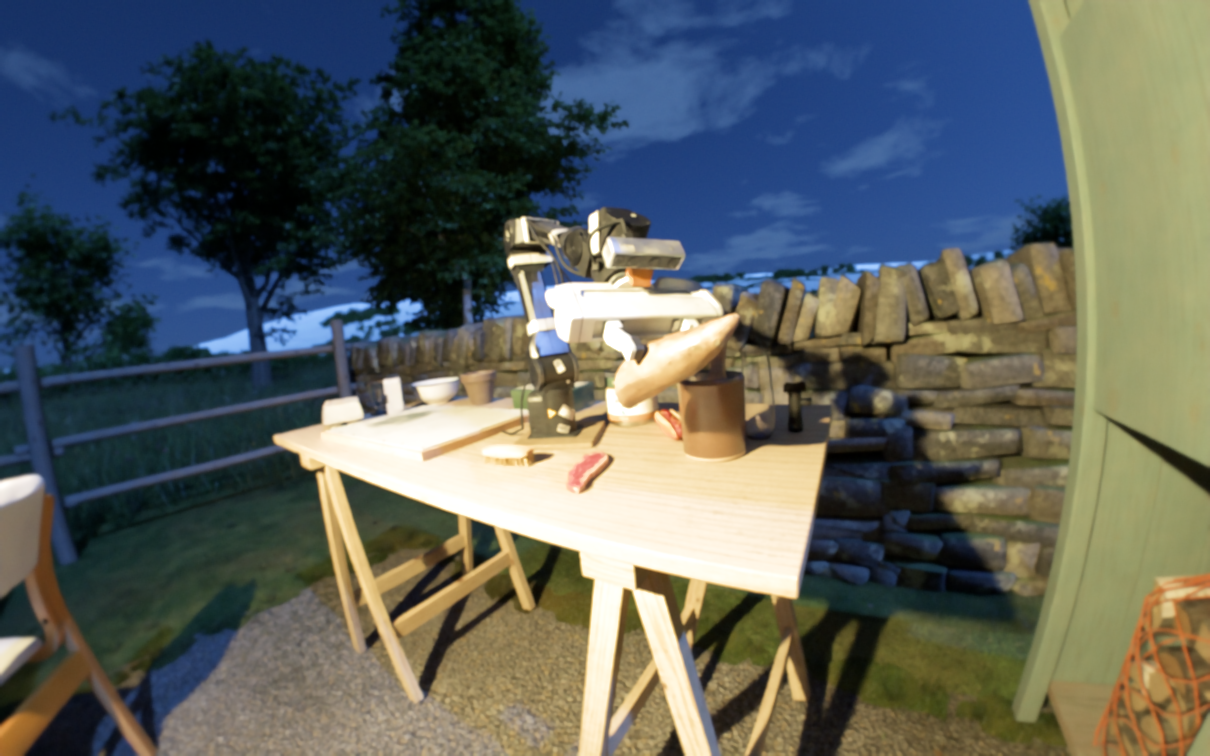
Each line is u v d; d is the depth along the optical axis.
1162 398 0.359
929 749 0.622
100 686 0.555
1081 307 0.541
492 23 5.479
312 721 0.810
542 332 0.764
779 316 1.418
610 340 0.419
